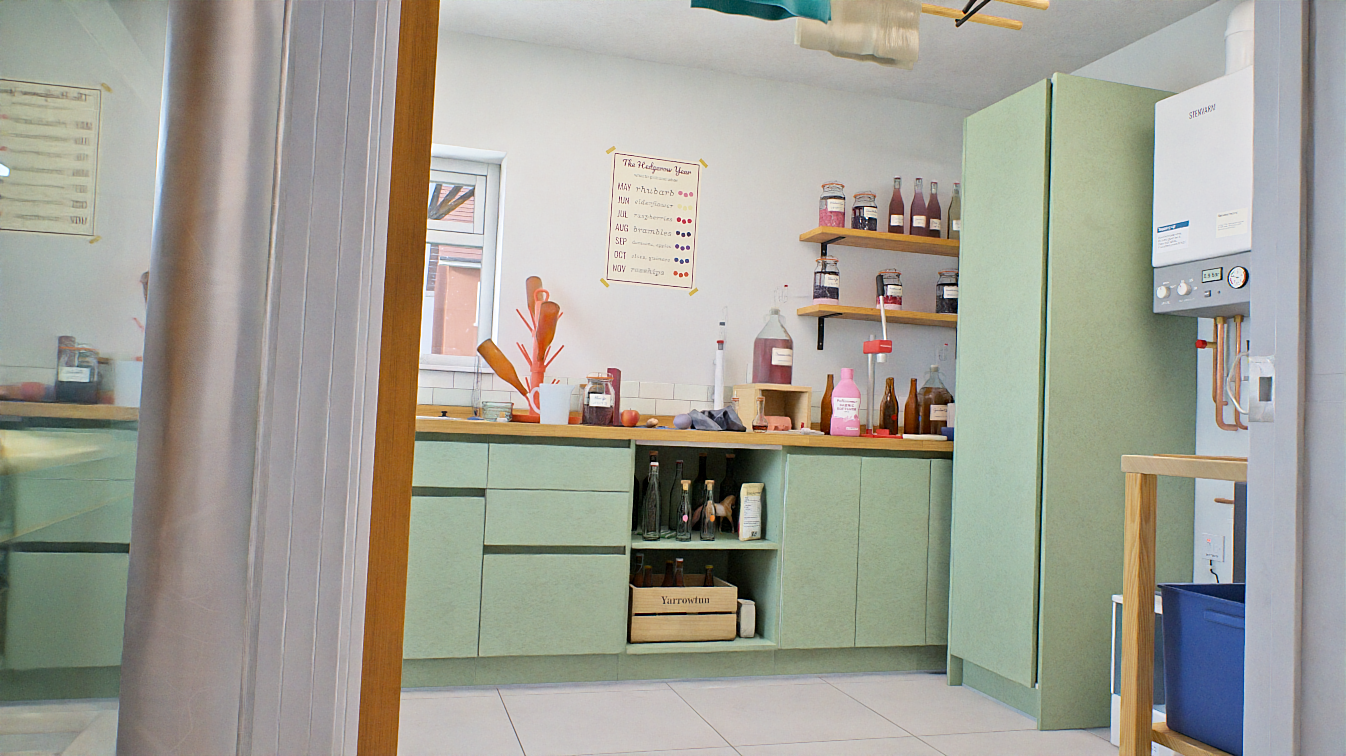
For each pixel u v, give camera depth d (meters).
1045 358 3.267
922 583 3.754
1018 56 3.916
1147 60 3.654
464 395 3.869
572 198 4.028
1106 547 3.215
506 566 3.305
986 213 3.561
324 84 0.757
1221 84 2.948
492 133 3.943
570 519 3.373
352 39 0.770
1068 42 3.755
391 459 0.908
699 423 3.617
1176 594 1.490
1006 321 3.410
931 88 4.327
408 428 0.914
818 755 2.799
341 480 0.756
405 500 0.911
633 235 4.096
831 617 3.641
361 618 0.818
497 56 3.960
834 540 3.655
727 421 3.639
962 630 3.558
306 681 0.739
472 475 3.283
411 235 0.920
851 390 3.793
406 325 0.916
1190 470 1.419
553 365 3.982
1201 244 2.987
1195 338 3.349
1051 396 3.174
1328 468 1.087
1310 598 1.099
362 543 0.820
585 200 4.044
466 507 3.274
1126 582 1.526
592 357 4.029
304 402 0.745
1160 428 3.294
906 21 2.802
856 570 3.677
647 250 4.111
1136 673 1.497
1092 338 3.228
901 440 3.727
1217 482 3.243
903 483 3.746
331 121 0.758
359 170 0.767
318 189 0.753
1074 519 3.183
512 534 3.315
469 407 3.858
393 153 0.917
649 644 3.489
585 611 3.377
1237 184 2.872
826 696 3.416
